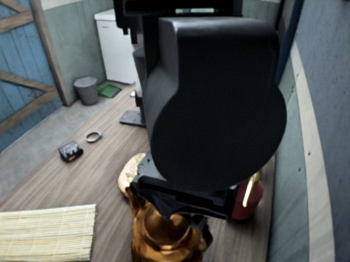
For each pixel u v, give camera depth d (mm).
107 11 2336
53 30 1843
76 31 2103
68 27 1992
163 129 72
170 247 293
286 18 1113
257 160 89
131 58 2393
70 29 2023
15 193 467
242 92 70
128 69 2510
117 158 557
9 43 1551
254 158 88
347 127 192
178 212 231
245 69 66
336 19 273
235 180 94
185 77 64
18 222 403
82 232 396
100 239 394
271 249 367
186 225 309
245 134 80
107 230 408
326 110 258
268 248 387
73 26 2046
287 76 705
